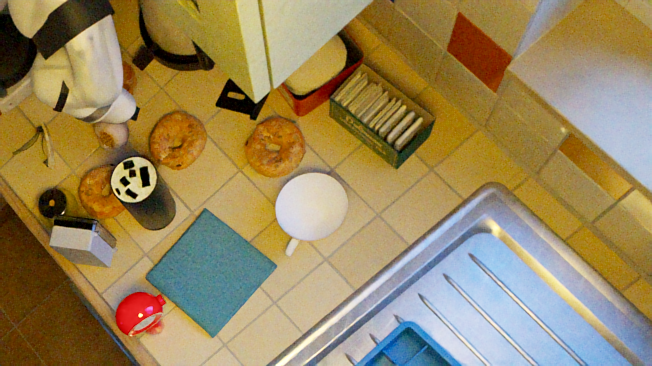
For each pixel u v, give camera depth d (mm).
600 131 900
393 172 1148
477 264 1102
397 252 1134
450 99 1130
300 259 1174
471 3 912
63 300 2259
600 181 961
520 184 1095
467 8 927
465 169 1118
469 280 1105
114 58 956
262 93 679
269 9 565
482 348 1090
